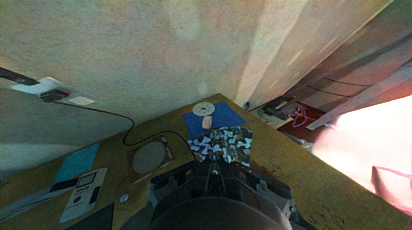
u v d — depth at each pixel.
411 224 0.530
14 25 0.120
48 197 0.235
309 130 0.985
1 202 0.262
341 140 0.886
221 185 0.065
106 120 0.314
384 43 0.443
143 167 0.253
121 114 0.322
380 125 0.929
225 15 0.216
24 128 0.223
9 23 0.117
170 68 0.263
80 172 0.287
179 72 0.287
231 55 0.324
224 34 0.251
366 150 0.803
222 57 0.313
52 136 0.274
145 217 0.168
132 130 0.388
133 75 0.234
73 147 0.351
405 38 0.559
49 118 0.230
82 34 0.149
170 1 0.161
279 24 0.306
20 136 0.234
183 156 0.278
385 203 0.165
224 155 0.156
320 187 0.190
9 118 0.195
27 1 0.111
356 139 0.873
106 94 0.243
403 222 0.149
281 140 0.269
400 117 0.955
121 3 0.141
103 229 0.192
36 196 0.212
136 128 0.393
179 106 0.441
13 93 0.168
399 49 0.591
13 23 0.118
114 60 0.193
